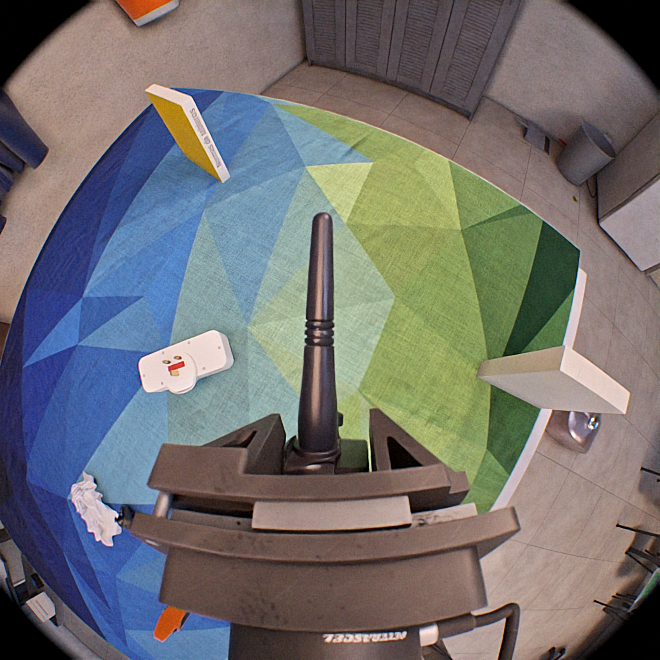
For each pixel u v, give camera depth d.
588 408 0.302
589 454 1.079
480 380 0.466
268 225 0.517
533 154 1.361
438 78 1.192
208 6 0.621
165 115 0.389
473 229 0.509
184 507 0.077
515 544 1.027
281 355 0.480
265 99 0.579
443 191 0.523
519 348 0.472
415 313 0.486
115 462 0.454
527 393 0.401
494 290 0.490
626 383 1.124
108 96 0.646
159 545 0.061
